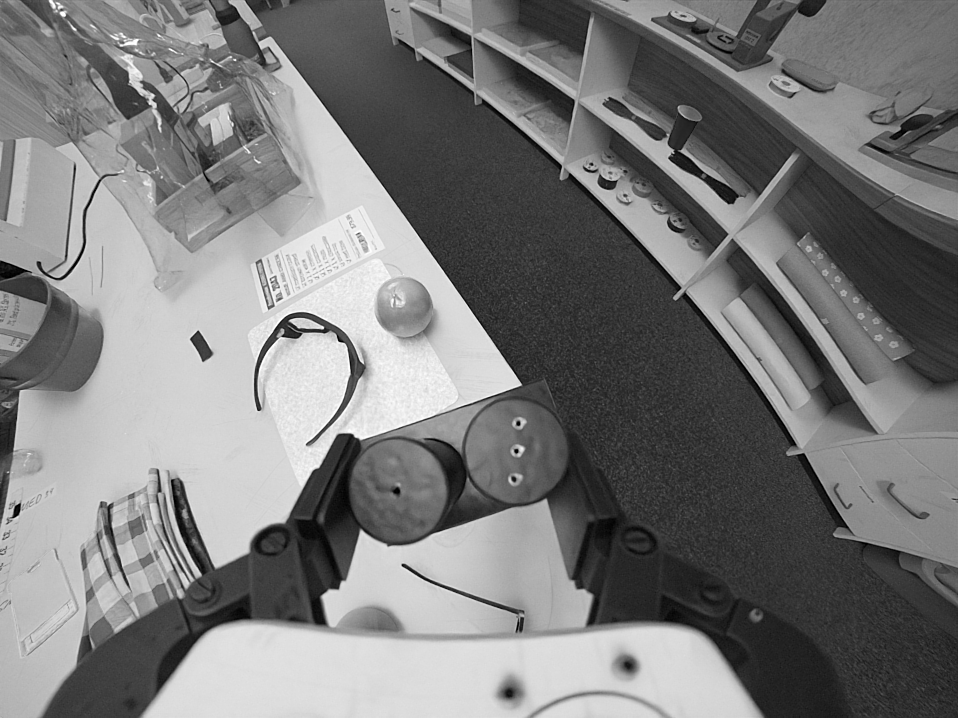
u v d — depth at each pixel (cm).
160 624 5.4
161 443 43.5
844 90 66.1
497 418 10.0
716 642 5.7
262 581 6.3
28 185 59.9
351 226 53.9
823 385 115.8
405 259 51.0
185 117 52.0
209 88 75.1
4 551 38.5
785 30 70.6
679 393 131.3
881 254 76.2
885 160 55.6
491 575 36.6
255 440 43.1
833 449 94.2
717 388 130.8
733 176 105.9
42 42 90.2
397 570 37.2
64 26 32.0
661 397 131.2
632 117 119.1
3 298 37.6
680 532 113.9
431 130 190.4
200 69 82.9
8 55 253.6
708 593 6.2
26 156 63.7
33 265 56.8
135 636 5.1
